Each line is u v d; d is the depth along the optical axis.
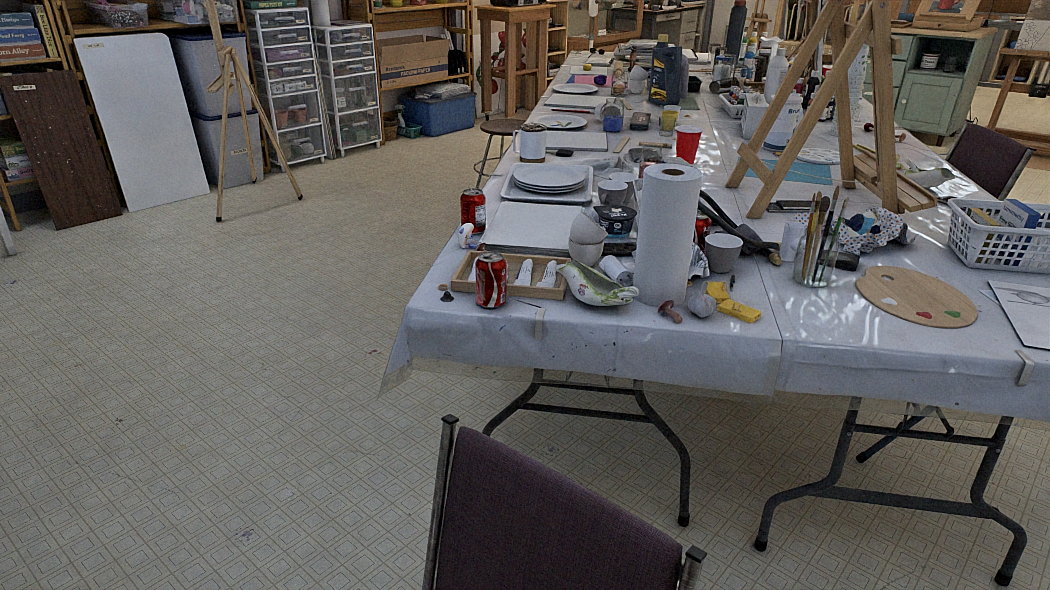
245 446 2.169
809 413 2.357
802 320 1.442
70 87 3.599
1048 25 4.897
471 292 1.533
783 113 2.492
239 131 4.219
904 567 1.795
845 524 1.919
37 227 3.696
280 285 3.145
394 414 2.318
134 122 3.832
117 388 2.434
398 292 3.100
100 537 1.848
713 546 1.840
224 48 3.654
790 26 5.770
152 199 3.982
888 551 1.840
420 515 1.921
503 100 6.197
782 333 1.394
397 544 1.830
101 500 1.965
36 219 3.794
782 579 1.752
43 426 2.249
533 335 1.456
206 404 2.357
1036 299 1.528
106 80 3.695
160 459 2.114
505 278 1.449
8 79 3.413
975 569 1.796
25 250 3.438
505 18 5.372
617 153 2.519
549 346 1.456
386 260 3.399
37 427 2.245
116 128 3.774
